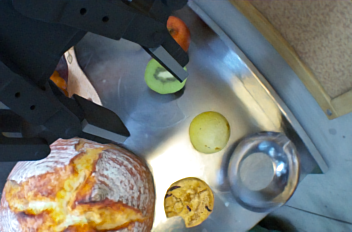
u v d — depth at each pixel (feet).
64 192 0.861
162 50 0.382
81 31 0.291
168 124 1.215
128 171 0.967
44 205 0.845
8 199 0.925
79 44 1.375
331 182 0.949
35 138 0.374
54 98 0.339
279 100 1.009
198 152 1.166
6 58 0.247
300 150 1.019
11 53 0.255
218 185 1.118
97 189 0.847
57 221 0.819
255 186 1.085
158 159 1.183
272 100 1.022
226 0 0.937
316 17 0.523
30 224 0.819
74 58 1.325
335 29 0.482
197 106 1.216
